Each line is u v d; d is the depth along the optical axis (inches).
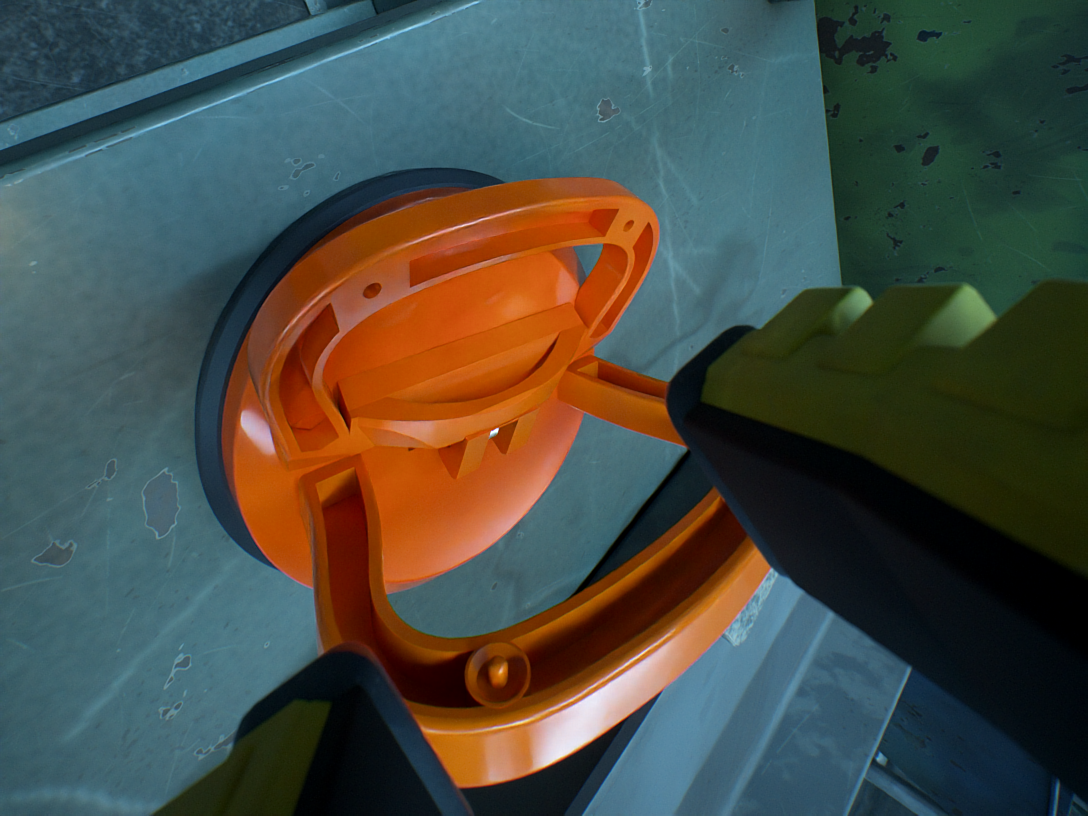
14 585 4.75
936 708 26.02
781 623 13.84
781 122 11.17
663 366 9.83
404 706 2.08
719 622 3.85
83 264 4.77
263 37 19.93
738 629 11.02
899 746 29.68
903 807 109.51
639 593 4.03
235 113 5.32
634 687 3.40
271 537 5.07
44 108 16.68
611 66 8.18
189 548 5.54
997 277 15.85
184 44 22.83
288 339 3.94
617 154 8.48
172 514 5.42
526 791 7.13
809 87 11.66
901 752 29.78
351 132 6.00
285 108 5.58
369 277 4.08
